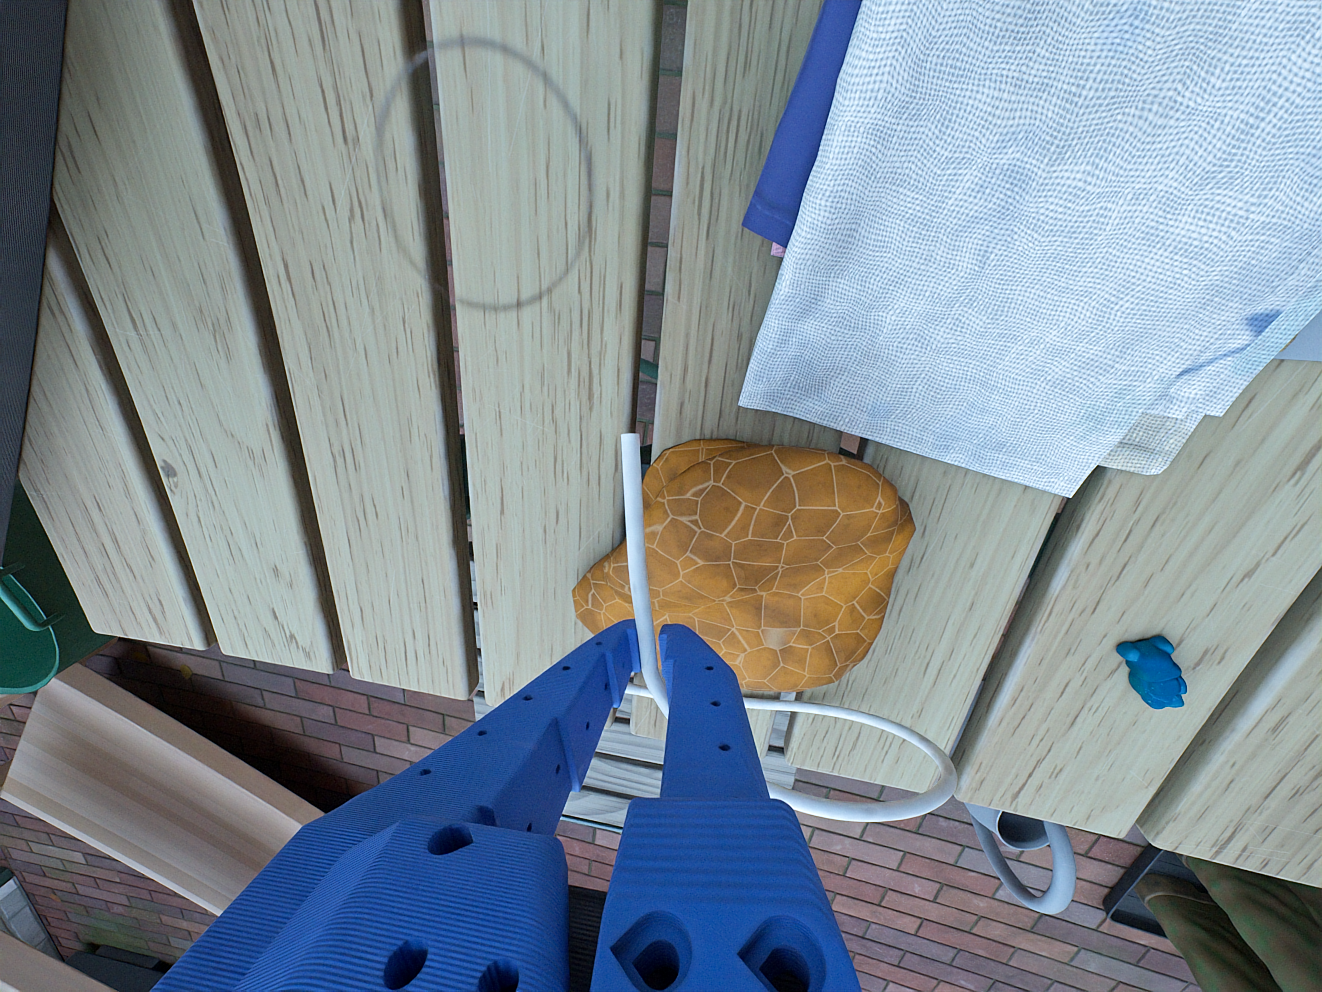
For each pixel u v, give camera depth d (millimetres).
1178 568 156
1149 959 1177
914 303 132
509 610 206
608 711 105
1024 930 1218
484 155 144
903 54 102
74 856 1871
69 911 2042
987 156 112
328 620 231
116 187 166
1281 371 133
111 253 175
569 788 90
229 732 1461
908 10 99
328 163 152
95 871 1893
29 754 1346
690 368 157
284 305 171
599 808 571
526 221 148
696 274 146
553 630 206
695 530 138
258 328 179
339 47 140
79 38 151
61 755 1327
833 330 138
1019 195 114
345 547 208
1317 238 111
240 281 172
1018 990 1298
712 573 145
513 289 157
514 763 76
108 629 252
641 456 398
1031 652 175
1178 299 120
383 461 189
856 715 183
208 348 183
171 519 225
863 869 1236
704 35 125
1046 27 103
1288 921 885
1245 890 927
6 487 221
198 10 143
